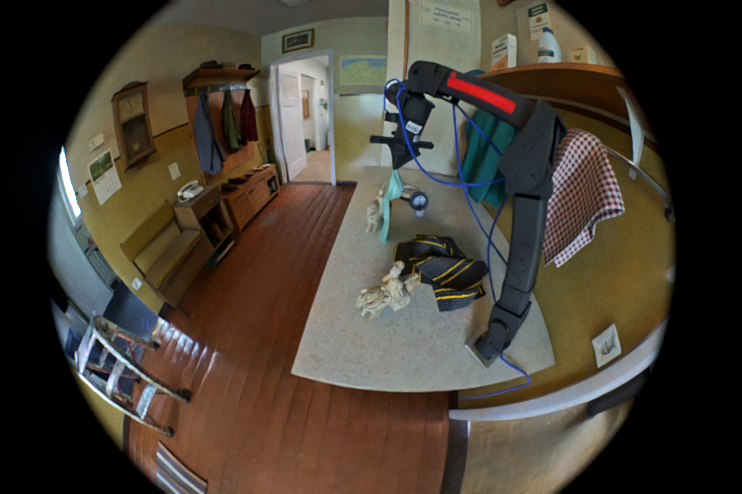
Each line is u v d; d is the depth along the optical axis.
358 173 2.559
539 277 0.411
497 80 0.352
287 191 2.593
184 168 1.056
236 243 1.663
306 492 0.291
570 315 0.246
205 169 1.215
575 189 0.212
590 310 0.177
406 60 0.655
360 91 1.734
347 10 0.767
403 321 0.379
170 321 0.927
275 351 0.964
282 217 2.056
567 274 0.288
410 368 0.300
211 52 0.613
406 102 0.283
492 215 0.753
